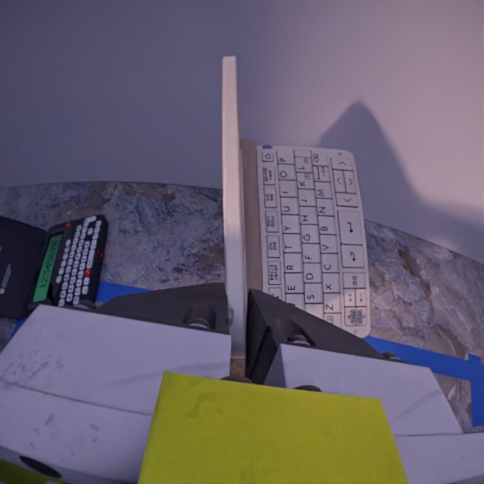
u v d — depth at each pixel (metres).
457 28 0.083
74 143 0.263
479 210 0.231
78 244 0.258
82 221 0.273
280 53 0.156
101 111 0.222
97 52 0.154
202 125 0.237
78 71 0.171
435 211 0.259
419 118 0.173
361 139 0.215
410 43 0.113
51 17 0.105
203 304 0.076
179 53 0.163
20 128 0.229
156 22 0.132
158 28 0.138
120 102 0.213
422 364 0.232
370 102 0.177
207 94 0.203
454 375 0.229
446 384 0.225
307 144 0.237
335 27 0.122
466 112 0.145
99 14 0.115
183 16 0.128
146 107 0.220
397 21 0.100
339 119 0.203
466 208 0.237
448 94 0.139
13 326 0.229
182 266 0.264
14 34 0.107
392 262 0.281
